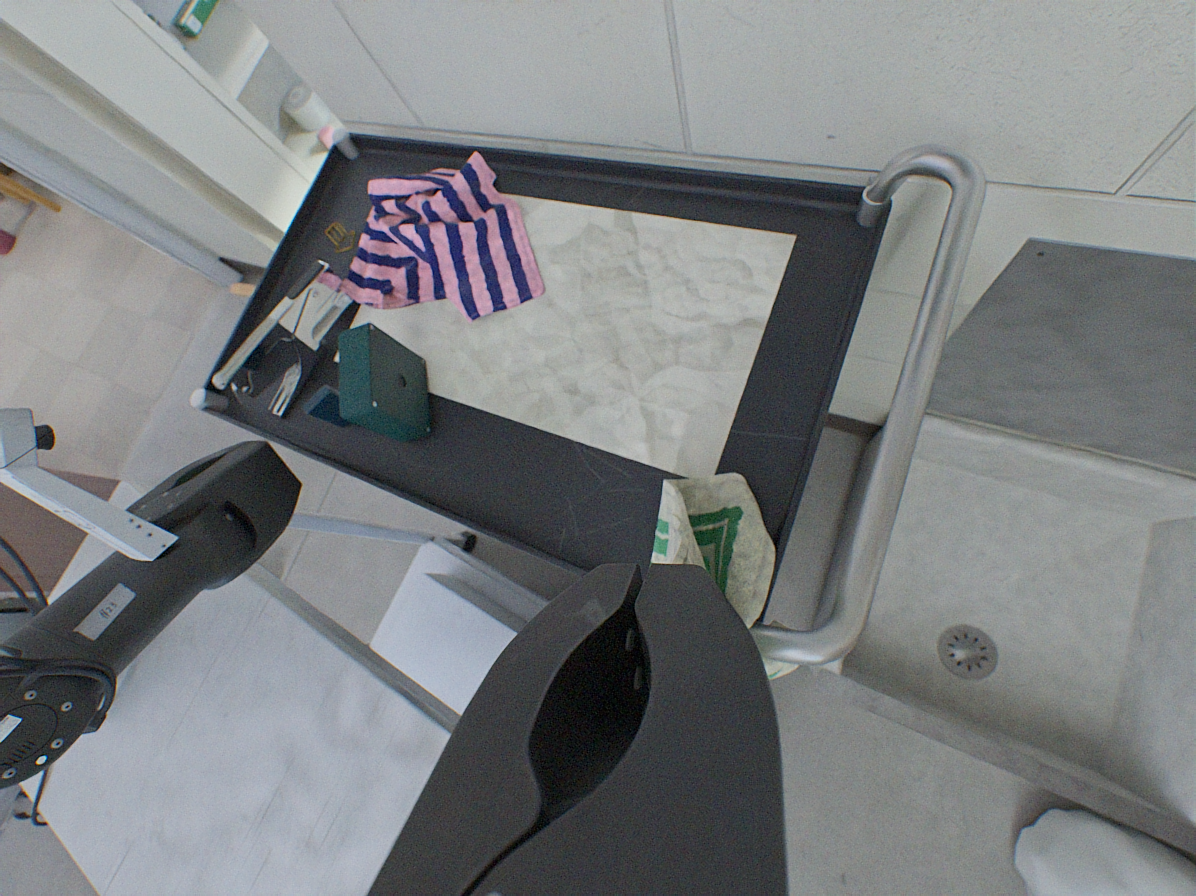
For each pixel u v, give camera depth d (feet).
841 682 2.876
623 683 0.447
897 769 3.364
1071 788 2.493
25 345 7.590
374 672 1.556
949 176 1.276
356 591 4.872
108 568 1.179
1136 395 2.253
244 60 4.929
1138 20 1.079
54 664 1.023
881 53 1.326
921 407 1.132
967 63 1.274
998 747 2.611
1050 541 3.334
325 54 2.122
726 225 1.719
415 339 1.962
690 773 0.275
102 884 1.602
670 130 1.826
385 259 2.014
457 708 3.225
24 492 1.027
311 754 1.525
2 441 0.949
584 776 0.401
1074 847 2.684
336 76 2.230
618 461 1.597
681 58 1.547
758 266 1.644
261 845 1.491
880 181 1.426
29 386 7.277
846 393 3.367
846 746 3.474
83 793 1.716
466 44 1.800
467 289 1.882
